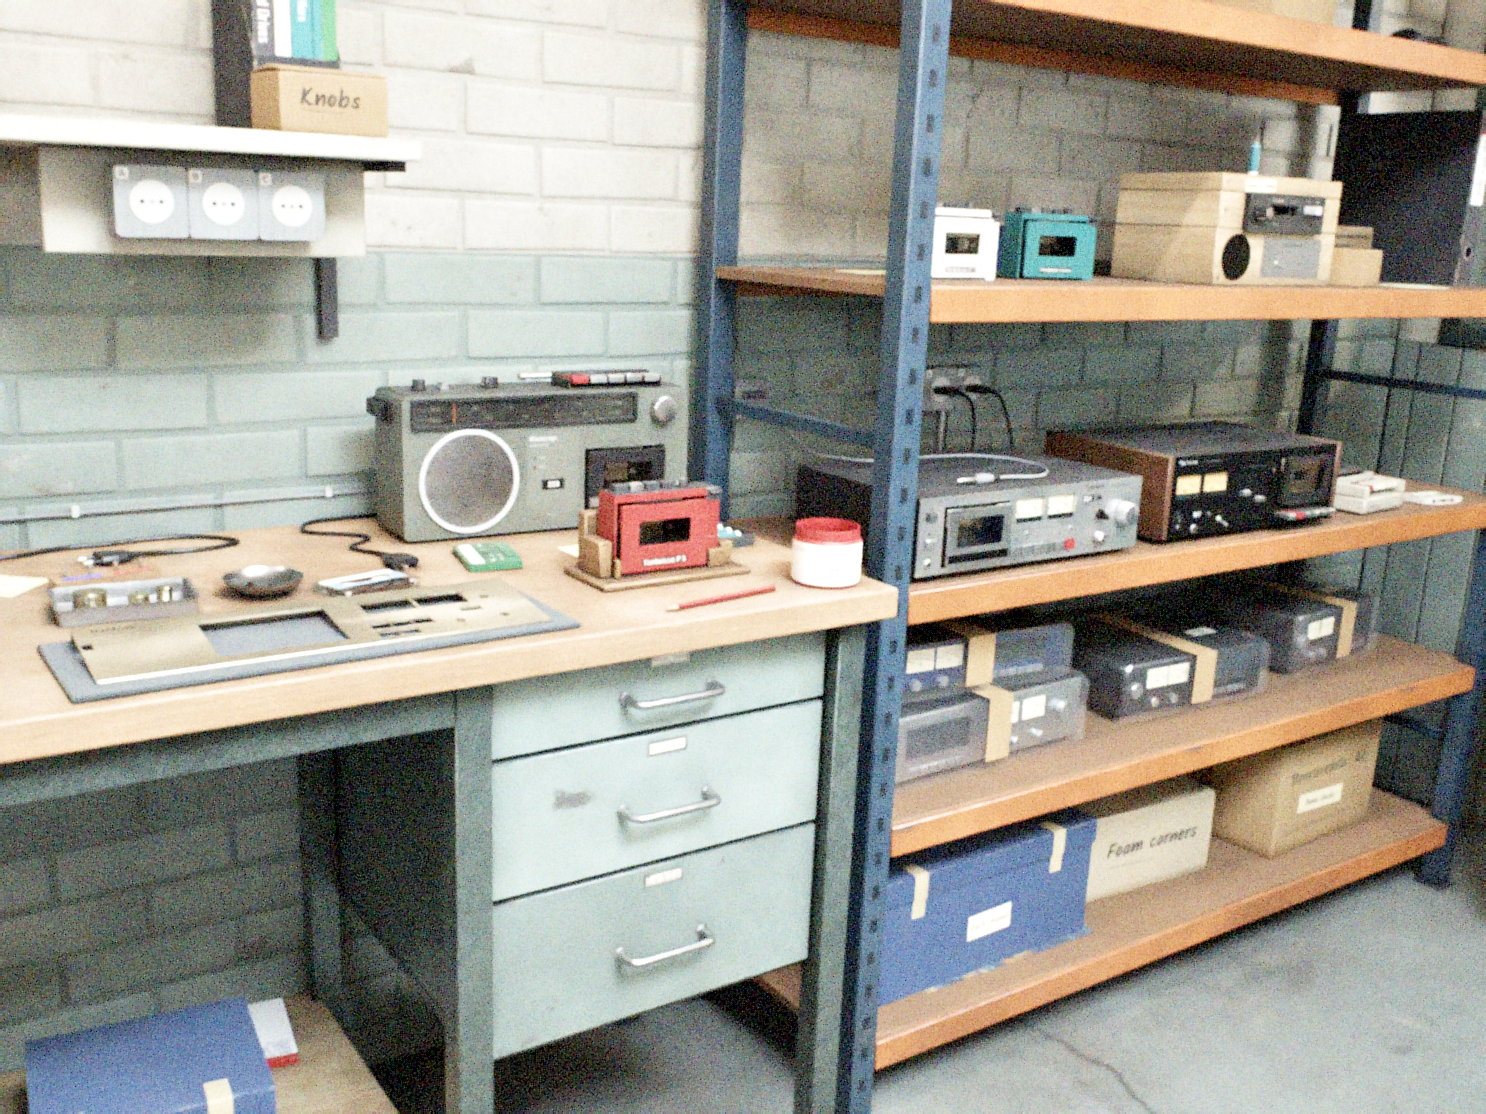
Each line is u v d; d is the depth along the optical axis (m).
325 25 1.544
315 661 1.273
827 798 1.693
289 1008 1.896
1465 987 2.450
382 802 1.711
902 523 1.774
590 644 1.410
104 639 1.270
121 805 1.800
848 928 1.922
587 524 1.613
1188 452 2.150
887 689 1.825
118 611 1.379
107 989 1.842
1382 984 2.450
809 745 1.679
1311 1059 2.218
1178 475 2.110
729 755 1.612
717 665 1.573
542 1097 2.045
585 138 1.953
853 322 2.292
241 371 1.765
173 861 1.855
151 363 1.699
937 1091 2.098
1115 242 2.257
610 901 1.563
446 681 1.328
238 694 1.217
